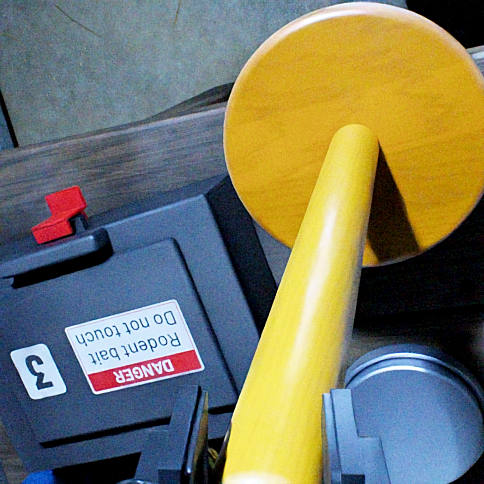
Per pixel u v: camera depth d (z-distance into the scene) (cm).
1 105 159.0
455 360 60.6
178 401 18.8
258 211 49.9
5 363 61.4
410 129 45.7
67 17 150.7
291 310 24.8
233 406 58.2
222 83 147.0
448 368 59.6
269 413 19.7
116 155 62.8
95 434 62.6
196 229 54.0
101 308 57.3
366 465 17.6
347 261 29.0
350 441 17.1
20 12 152.9
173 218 54.2
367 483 16.9
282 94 46.4
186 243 54.6
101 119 156.1
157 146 61.6
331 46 44.7
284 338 23.2
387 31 43.7
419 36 43.4
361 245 31.8
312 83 45.8
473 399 59.0
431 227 47.9
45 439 63.0
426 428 60.3
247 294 56.1
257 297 57.9
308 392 20.7
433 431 60.2
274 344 23.1
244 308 55.1
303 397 20.5
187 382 57.5
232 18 142.4
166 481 16.2
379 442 18.5
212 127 59.9
